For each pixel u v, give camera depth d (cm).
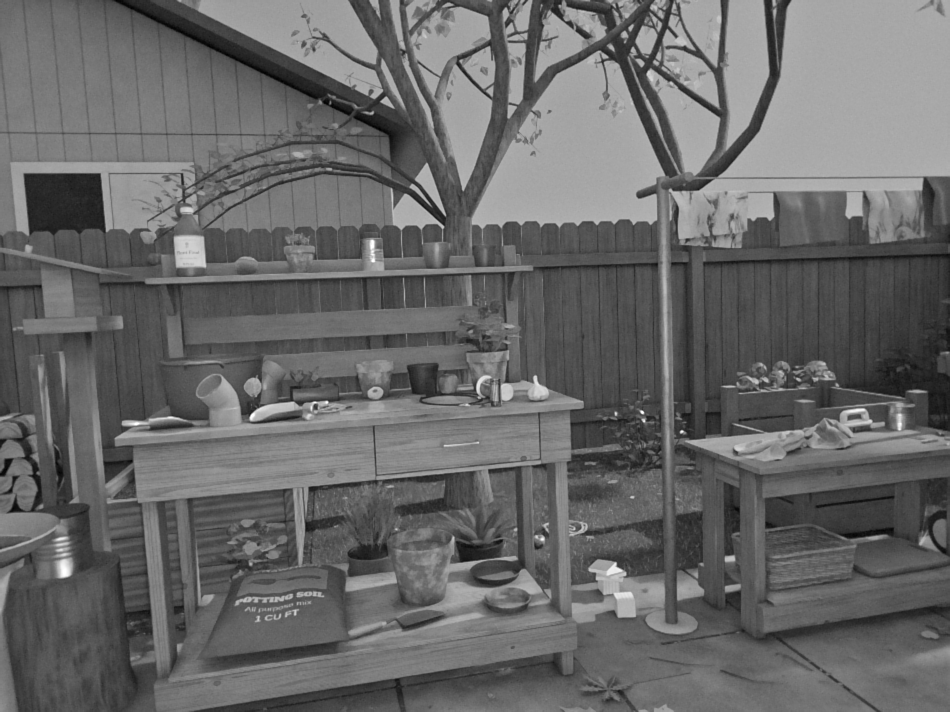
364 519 261.4
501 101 351.6
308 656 188.5
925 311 564.6
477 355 223.8
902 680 199.1
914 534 265.0
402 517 372.5
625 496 393.1
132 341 434.9
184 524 217.5
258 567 255.2
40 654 189.6
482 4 325.2
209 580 273.3
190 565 218.8
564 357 499.1
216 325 227.9
